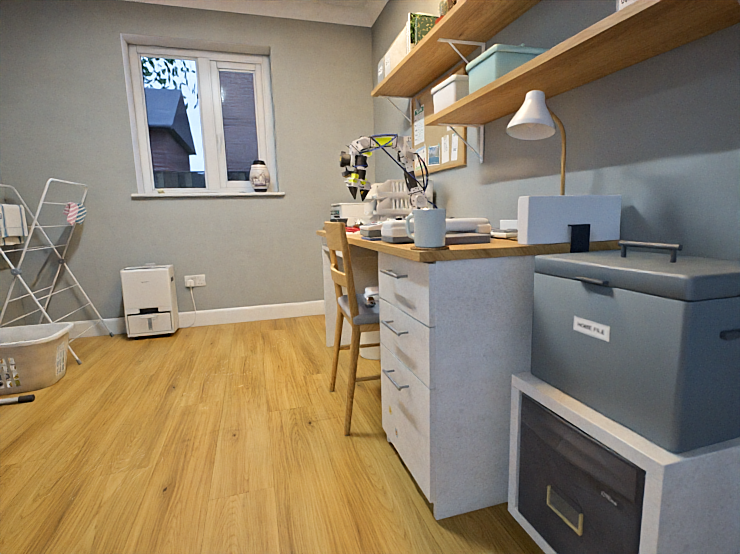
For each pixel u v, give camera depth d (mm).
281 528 1084
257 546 1027
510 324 1075
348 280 1459
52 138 2719
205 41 2909
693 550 698
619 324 755
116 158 2841
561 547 891
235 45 2990
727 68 885
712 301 645
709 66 919
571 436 829
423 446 1100
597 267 794
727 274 648
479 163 1856
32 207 2741
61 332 2086
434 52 1836
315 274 3363
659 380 686
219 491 1237
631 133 1116
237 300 3213
